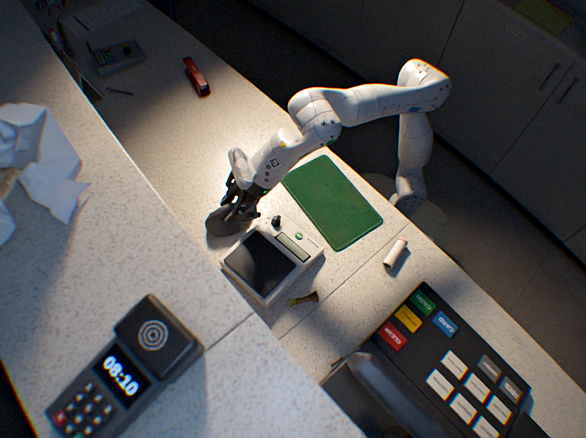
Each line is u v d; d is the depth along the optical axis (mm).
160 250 462
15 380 367
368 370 345
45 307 414
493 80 1485
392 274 833
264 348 412
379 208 917
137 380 356
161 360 353
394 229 890
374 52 1936
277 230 834
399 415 327
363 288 813
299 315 777
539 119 1413
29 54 654
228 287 444
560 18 1224
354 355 507
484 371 696
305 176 948
